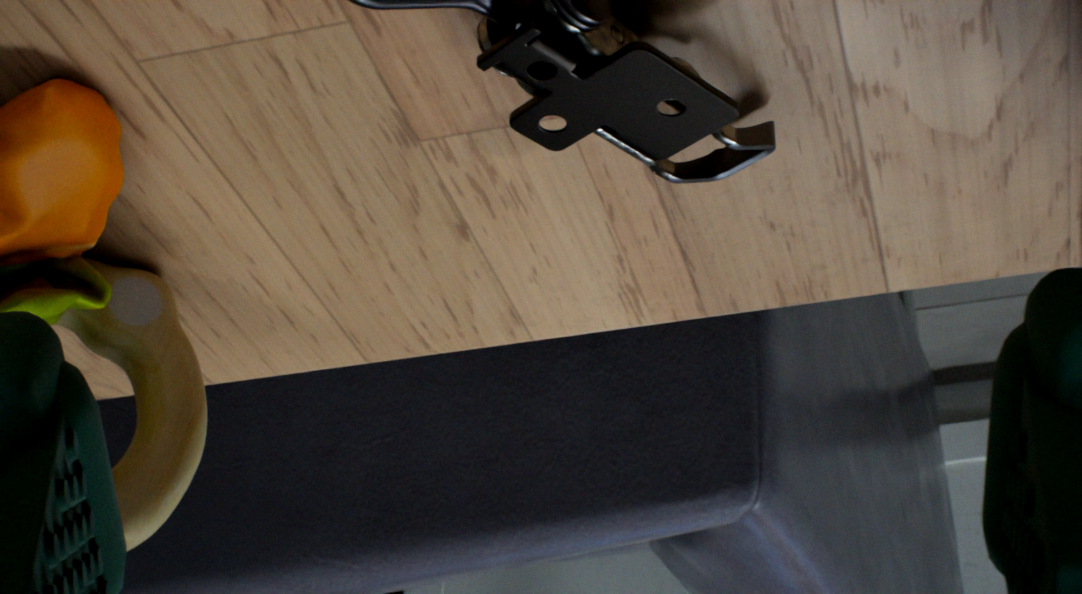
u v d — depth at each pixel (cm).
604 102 28.1
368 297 37.0
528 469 95.7
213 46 29.4
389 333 38.4
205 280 36.3
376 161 32.4
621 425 94.5
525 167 32.6
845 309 119.3
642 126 28.7
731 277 36.2
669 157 29.4
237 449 105.2
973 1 28.3
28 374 13.9
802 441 97.7
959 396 227.7
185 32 29.1
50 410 14.2
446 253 35.3
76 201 31.2
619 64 27.2
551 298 37.0
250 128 31.5
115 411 110.9
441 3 26.6
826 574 99.6
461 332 38.3
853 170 32.6
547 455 95.6
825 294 36.8
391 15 28.7
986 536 15.1
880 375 128.2
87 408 14.7
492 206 33.8
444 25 28.9
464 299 37.0
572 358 97.8
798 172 32.7
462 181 33.0
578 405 96.2
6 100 30.8
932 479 142.7
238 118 31.2
